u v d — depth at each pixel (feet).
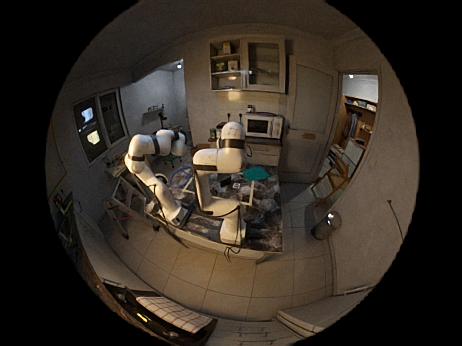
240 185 2.966
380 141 1.106
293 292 1.643
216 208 1.276
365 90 2.675
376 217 0.965
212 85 3.778
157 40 2.146
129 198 3.169
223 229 1.648
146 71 4.038
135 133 6.246
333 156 7.658
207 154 1.060
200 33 2.628
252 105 4.358
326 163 7.850
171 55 3.510
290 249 3.142
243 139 1.050
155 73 6.173
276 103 4.391
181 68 7.797
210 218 2.133
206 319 0.614
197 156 1.074
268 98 4.348
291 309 0.952
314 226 3.723
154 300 0.622
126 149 5.641
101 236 1.954
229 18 1.713
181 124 11.610
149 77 5.773
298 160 5.386
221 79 4.153
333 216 2.765
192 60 3.731
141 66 3.764
